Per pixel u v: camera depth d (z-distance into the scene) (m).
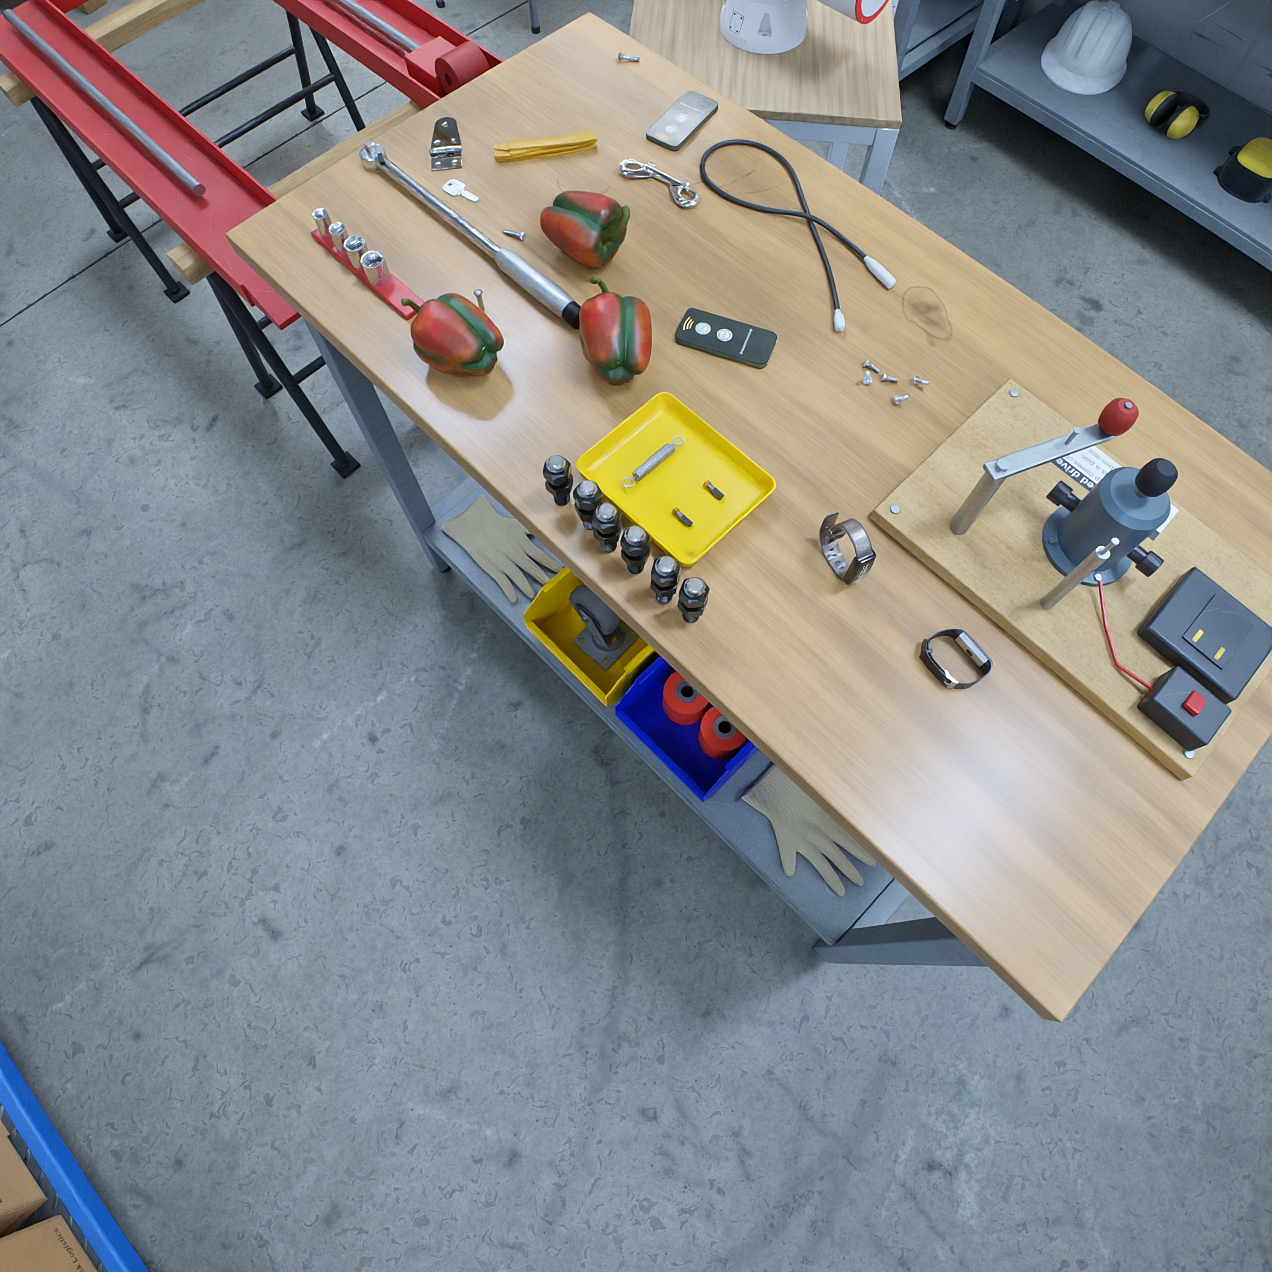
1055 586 0.729
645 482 0.818
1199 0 2.028
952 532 0.782
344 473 1.864
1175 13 2.091
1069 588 0.710
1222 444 0.841
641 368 0.824
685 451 0.831
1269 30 1.958
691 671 0.752
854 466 0.829
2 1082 1.244
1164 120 2.015
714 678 0.749
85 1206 1.185
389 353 0.883
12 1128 1.217
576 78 1.047
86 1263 1.140
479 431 0.846
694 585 0.707
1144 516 0.680
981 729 0.731
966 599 0.776
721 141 1.002
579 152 0.995
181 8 1.728
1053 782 0.713
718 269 0.924
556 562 1.558
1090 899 0.677
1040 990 0.652
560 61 1.061
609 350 0.809
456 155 0.992
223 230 1.423
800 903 1.346
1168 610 0.731
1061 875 0.684
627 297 0.832
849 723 0.733
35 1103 1.262
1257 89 2.072
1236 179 1.913
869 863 1.357
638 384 0.866
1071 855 0.690
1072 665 0.733
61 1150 1.231
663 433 0.839
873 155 1.319
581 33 1.083
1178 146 2.000
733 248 0.936
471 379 0.870
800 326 0.894
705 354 0.881
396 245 0.941
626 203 0.963
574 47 1.072
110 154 1.504
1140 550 0.729
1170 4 2.085
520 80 1.047
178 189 1.464
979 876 0.685
